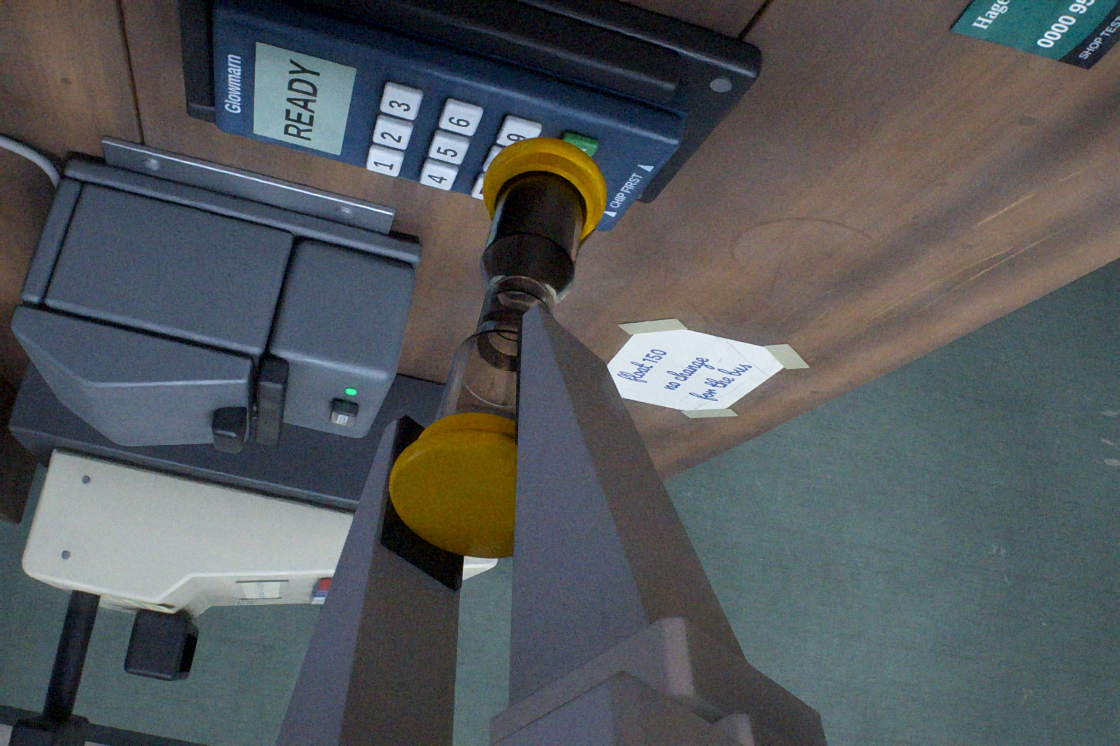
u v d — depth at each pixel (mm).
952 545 1561
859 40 345
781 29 346
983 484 1611
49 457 762
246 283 505
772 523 1481
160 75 427
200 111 393
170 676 815
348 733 137
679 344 637
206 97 383
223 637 1220
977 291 509
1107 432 1723
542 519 133
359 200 512
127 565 699
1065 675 1553
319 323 510
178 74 424
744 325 595
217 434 528
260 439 606
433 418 771
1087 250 453
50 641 1158
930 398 1629
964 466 1611
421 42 333
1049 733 1514
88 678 1159
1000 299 514
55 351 469
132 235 495
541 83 341
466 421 162
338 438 746
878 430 1582
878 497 1546
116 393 483
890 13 330
